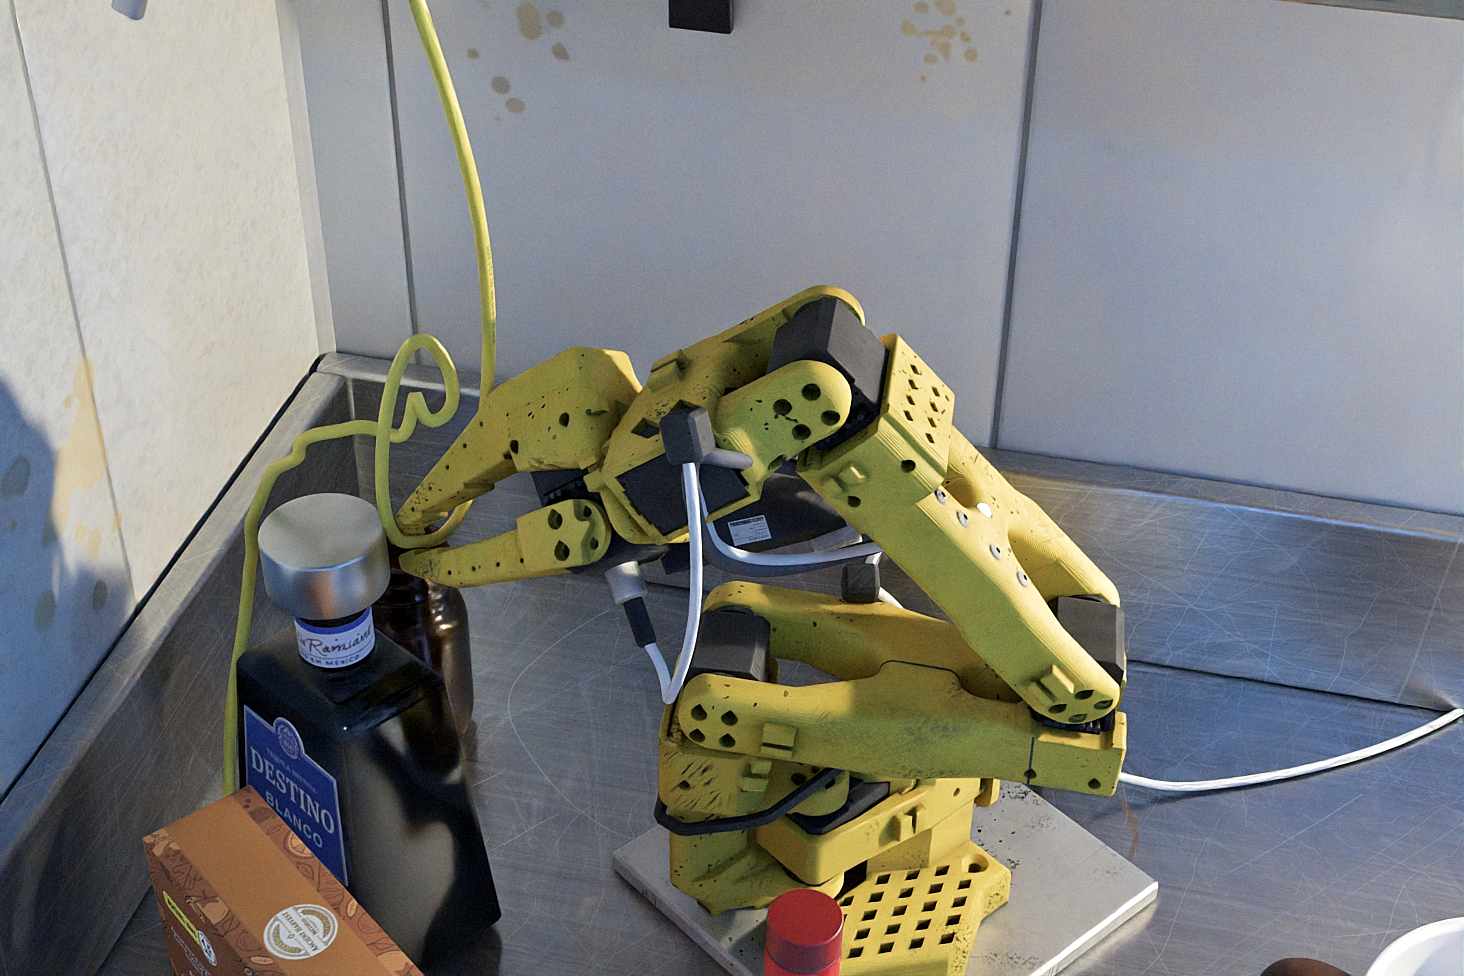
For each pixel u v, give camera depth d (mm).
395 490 947
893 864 770
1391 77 748
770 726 677
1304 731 872
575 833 823
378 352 927
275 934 613
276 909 620
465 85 839
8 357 677
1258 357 825
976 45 778
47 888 717
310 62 849
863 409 620
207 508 839
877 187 822
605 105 829
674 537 635
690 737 689
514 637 914
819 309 631
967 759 684
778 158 825
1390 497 848
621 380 670
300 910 620
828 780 721
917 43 783
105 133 716
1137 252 811
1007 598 641
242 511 836
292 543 676
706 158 832
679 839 734
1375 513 842
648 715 876
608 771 850
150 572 799
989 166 805
